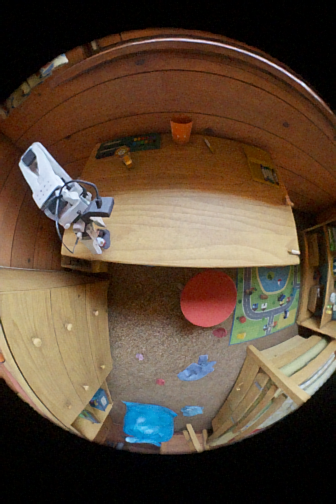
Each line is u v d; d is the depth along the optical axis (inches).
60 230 30.17
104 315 27.09
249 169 13.36
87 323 19.75
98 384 15.33
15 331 4.64
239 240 11.74
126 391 24.44
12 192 12.15
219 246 11.78
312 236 26.01
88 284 22.16
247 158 13.77
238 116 10.52
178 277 32.68
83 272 34.47
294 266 29.75
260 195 12.55
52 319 11.55
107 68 3.87
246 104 8.02
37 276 16.18
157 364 27.54
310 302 22.77
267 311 28.10
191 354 27.78
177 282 32.45
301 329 23.74
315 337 12.85
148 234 12.44
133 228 12.66
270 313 27.80
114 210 13.22
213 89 7.36
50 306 11.71
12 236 13.81
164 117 13.07
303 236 29.78
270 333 26.11
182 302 20.45
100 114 11.17
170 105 10.91
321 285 20.73
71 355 12.35
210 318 19.49
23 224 16.83
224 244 11.78
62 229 31.01
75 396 7.04
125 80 6.40
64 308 14.50
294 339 20.96
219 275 20.89
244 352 26.02
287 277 29.40
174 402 22.28
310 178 15.11
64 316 14.05
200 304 20.16
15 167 10.86
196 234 12.15
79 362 13.43
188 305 20.28
